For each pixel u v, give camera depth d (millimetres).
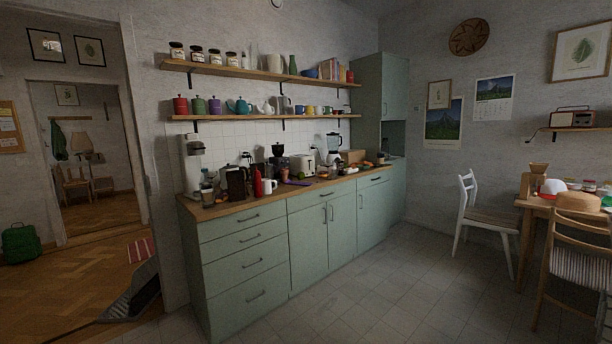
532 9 1923
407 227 2922
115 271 2268
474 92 2309
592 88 1741
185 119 1528
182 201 1487
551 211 1295
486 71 2213
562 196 1498
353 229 2151
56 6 1204
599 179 1776
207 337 1462
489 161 2293
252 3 1893
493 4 2106
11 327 1648
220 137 1828
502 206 2264
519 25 1995
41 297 1946
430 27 2532
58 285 2093
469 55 2259
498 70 2144
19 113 2539
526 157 2079
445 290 1811
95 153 4772
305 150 2410
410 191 2980
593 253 1852
